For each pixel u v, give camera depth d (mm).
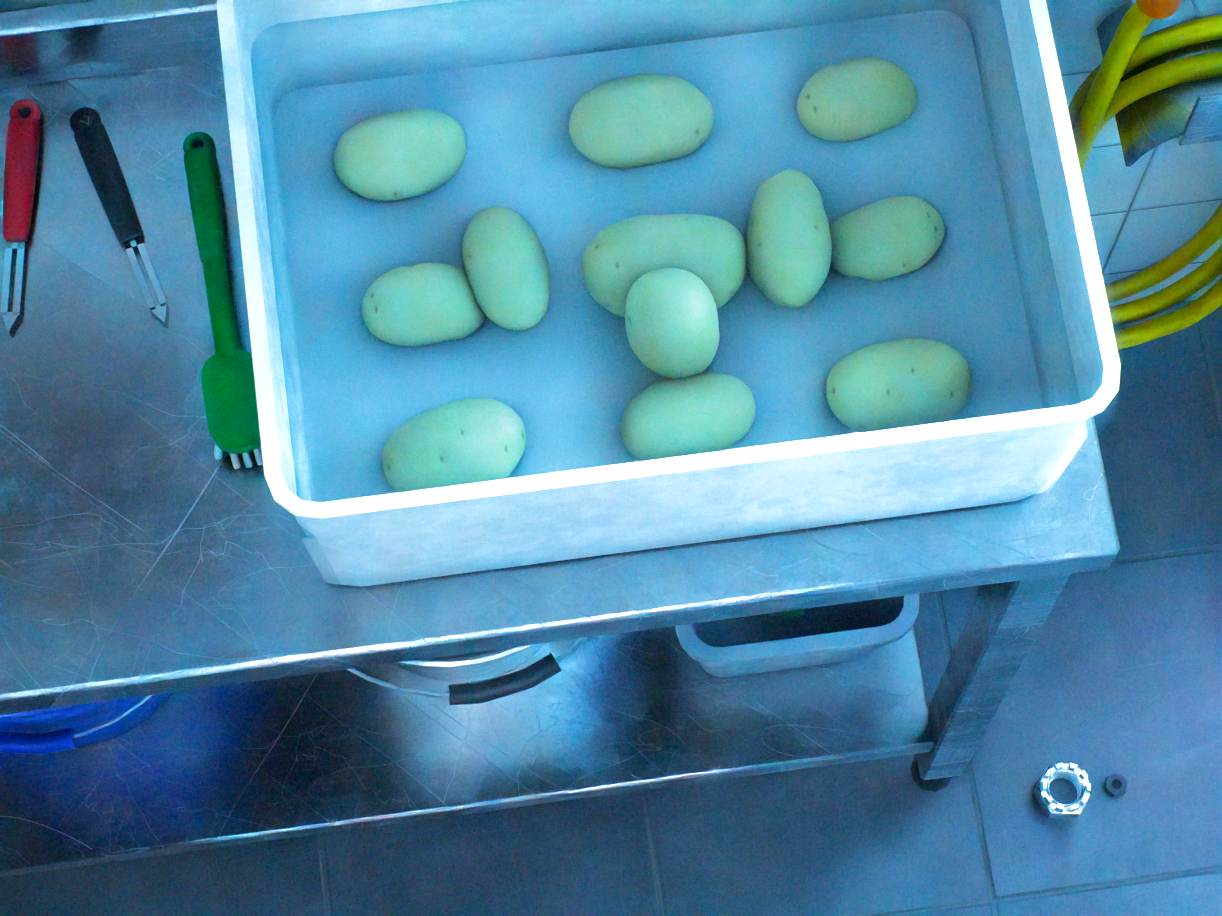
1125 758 2645
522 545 1817
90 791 2431
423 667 2319
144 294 1924
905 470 1770
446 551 1806
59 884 2607
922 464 1762
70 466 1893
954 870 2611
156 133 1970
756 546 1875
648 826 2624
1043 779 2615
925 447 1725
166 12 1912
